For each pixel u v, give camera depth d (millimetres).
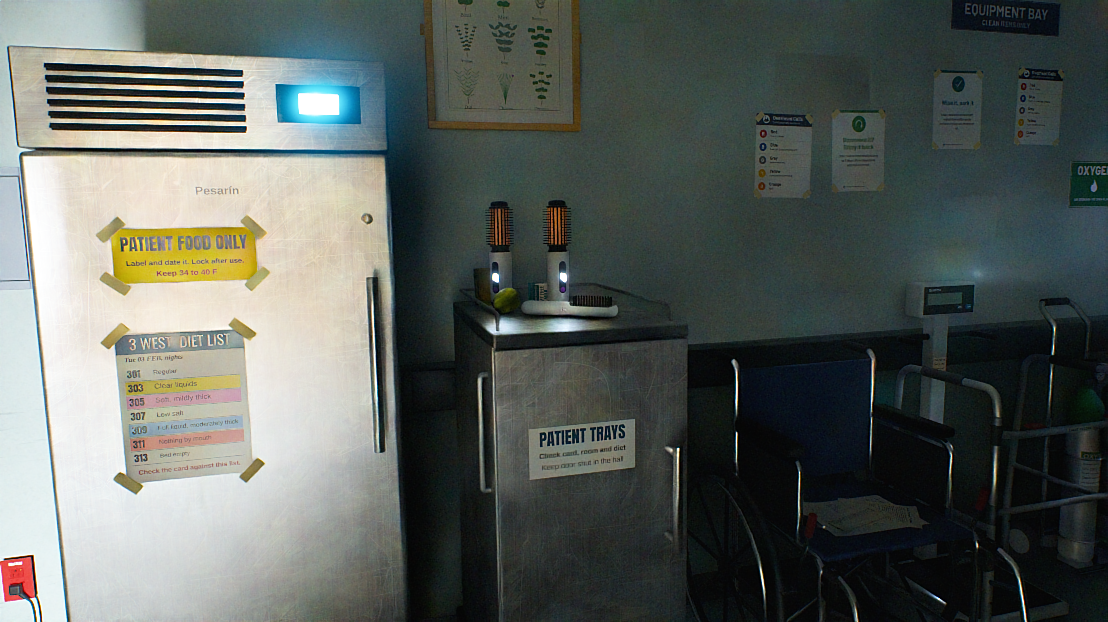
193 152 1285
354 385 1400
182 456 1326
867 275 2550
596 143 2219
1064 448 2715
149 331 1290
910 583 2506
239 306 1327
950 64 2550
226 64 1281
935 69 2535
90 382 1272
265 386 1355
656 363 1554
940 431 1953
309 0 1950
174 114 1266
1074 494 2646
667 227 2316
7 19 1767
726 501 2100
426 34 2022
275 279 1339
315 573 1419
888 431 2177
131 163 1253
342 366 1390
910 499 2097
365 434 1417
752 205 2393
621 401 1540
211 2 1886
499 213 1831
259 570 1389
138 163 1256
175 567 1346
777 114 2380
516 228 2178
